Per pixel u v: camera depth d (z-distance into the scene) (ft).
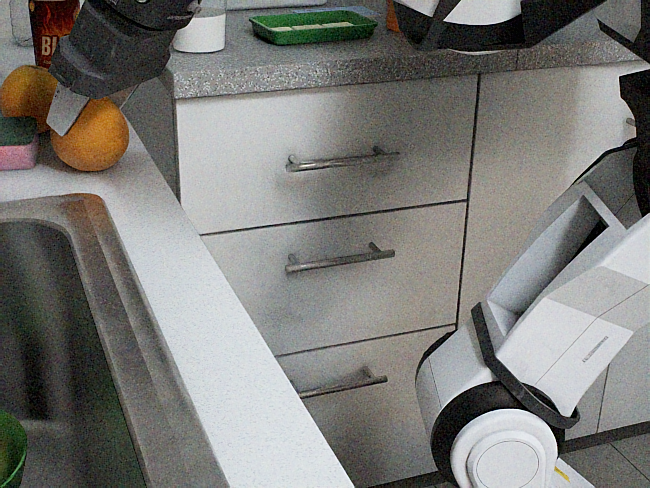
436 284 4.922
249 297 4.546
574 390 3.267
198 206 4.254
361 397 5.054
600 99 4.813
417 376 3.602
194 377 1.854
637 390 5.824
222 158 4.200
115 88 2.632
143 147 3.065
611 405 5.795
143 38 2.548
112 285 2.179
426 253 4.817
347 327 4.830
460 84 4.482
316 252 4.578
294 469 1.605
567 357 3.207
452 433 3.222
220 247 4.379
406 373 5.098
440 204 4.733
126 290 2.148
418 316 4.967
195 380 1.844
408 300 4.900
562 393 3.269
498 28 1.839
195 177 4.191
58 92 2.662
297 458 1.632
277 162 4.305
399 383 5.109
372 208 4.590
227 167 4.226
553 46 4.519
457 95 4.501
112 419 1.887
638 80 3.096
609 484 5.939
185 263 2.307
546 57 4.530
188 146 4.119
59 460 2.592
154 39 2.625
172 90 3.957
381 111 4.389
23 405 2.710
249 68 4.019
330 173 4.427
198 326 2.033
